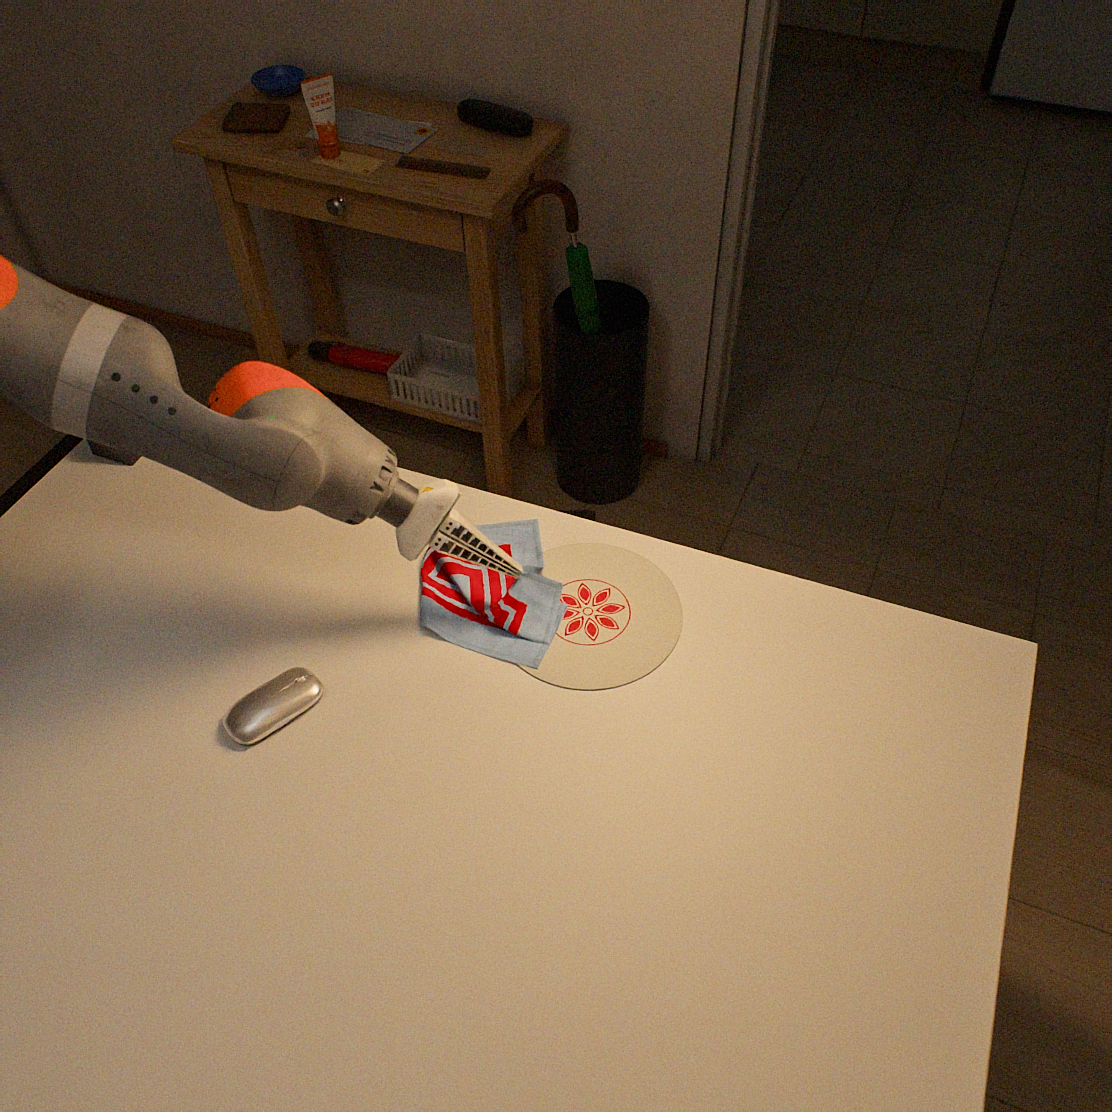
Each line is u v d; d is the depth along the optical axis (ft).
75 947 3.316
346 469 3.652
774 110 12.465
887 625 4.130
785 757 3.736
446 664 4.034
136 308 9.727
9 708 3.930
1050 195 11.044
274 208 6.822
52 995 3.218
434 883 3.438
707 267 7.076
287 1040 3.117
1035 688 6.861
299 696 3.861
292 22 7.038
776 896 3.391
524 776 3.700
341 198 6.531
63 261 9.746
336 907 3.389
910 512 7.959
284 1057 3.085
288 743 3.807
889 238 10.545
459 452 8.495
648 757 3.744
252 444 3.415
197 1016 3.168
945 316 9.639
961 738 3.779
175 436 3.406
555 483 8.233
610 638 4.097
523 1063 3.063
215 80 7.622
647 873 3.450
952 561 7.618
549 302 7.817
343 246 8.243
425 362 8.212
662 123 6.496
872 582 7.502
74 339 3.363
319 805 3.636
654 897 3.394
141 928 3.353
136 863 3.503
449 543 4.016
